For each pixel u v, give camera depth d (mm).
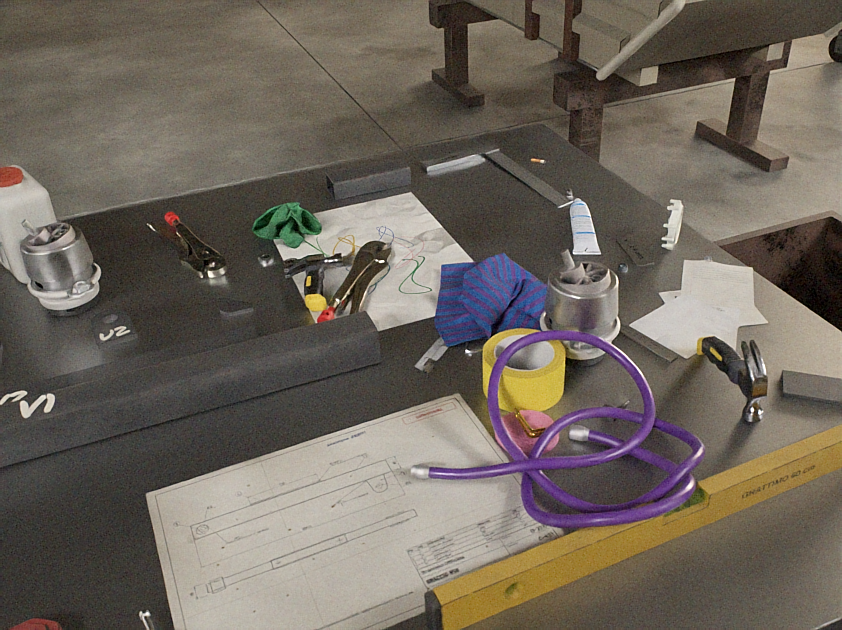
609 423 1062
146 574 898
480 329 1240
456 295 1306
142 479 1017
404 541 918
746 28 2975
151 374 1092
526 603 846
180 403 1091
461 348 1209
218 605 860
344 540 923
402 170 1642
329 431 1074
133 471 1029
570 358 1154
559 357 1083
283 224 1512
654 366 1154
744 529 912
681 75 3415
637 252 1406
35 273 1269
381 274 1373
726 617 822
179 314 1316
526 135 1851
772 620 817
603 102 3339
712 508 906
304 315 1298
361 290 1320
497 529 926
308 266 1372
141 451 1058
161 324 1295
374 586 871
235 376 1102
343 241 1488
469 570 882
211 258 1427
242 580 885
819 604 830
